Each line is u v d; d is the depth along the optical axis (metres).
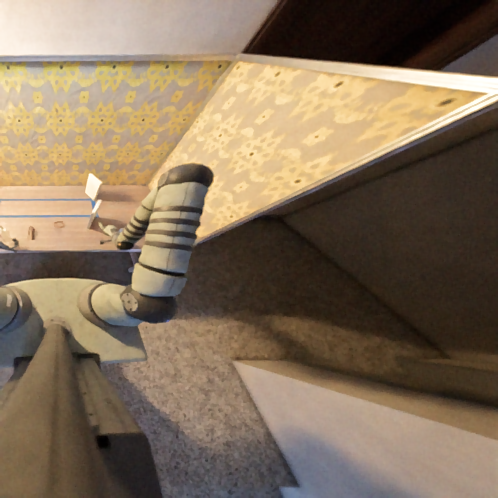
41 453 0.052
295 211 2.000
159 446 0.959
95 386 0.294
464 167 1.168
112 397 0.257
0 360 0.457
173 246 0.338
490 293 1.101
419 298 1.318
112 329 0.505
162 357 1.224
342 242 1.672
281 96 0.556
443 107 0.324
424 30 0.805
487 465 0.488
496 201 1.084
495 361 1.090
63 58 0.673
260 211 0.603
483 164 1.116
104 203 1.239
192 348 1.259
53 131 0.962
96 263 1.733
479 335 1.131
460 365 1.080
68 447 0.057
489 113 0.995
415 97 0.349
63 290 0.583
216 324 1.363
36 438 0.058
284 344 1.274
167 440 0.973
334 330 1.333
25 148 1.062
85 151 1.087
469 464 0.510
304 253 1.804
